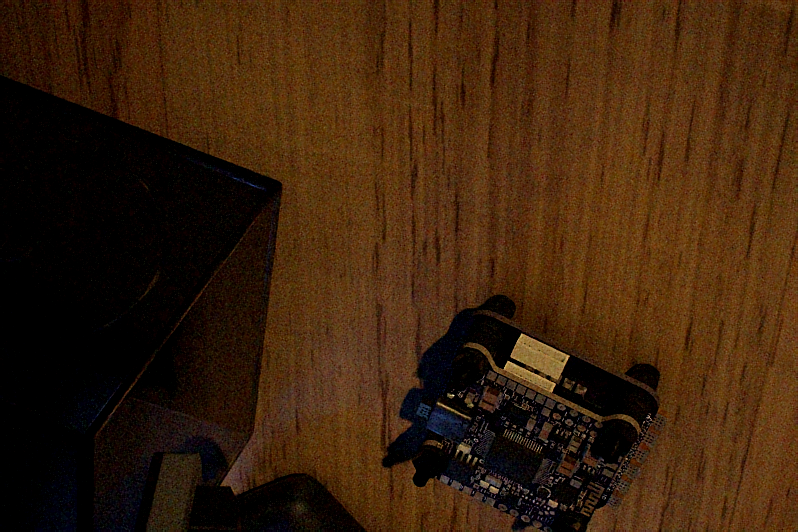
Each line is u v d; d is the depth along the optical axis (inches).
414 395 14.29
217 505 10.05
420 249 13.20
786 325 12.34
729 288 12.32
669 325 12.76
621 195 12.15
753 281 12.20
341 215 13.28
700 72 11.24
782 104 11.16
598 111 11.75
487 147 12.32
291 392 14.85
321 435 15.07
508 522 14.89
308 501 15.15
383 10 11.88
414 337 13.85
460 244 13.02
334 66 12.36
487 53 11.79
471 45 11.79
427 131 12.43
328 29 12.16
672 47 11.20
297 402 14.91
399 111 12.41
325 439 15.09
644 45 11.27
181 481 9.98
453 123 12.29
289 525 15.16
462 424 13.09
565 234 12.57
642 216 12.20
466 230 12.90
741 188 11.72
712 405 13.11
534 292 13.05
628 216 12.24
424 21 11.81
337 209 13.26
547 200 12.43
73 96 13.54
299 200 13.35
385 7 11.86
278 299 14.16
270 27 12.35
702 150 11.64
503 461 13.29
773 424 13.00
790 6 10.71
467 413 13.06
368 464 15.09
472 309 13.41
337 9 12.02
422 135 12.47
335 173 13.03
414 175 12.75
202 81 12.93
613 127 11.79
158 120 13.36
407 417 14.50
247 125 13.05
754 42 10.95
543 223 12.58
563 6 11.31
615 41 11.34
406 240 13.20
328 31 12.18
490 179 12.50
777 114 11.23
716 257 12.18
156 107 13.28
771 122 11.29
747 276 12.19
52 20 13.09
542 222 12.58
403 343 13.94
